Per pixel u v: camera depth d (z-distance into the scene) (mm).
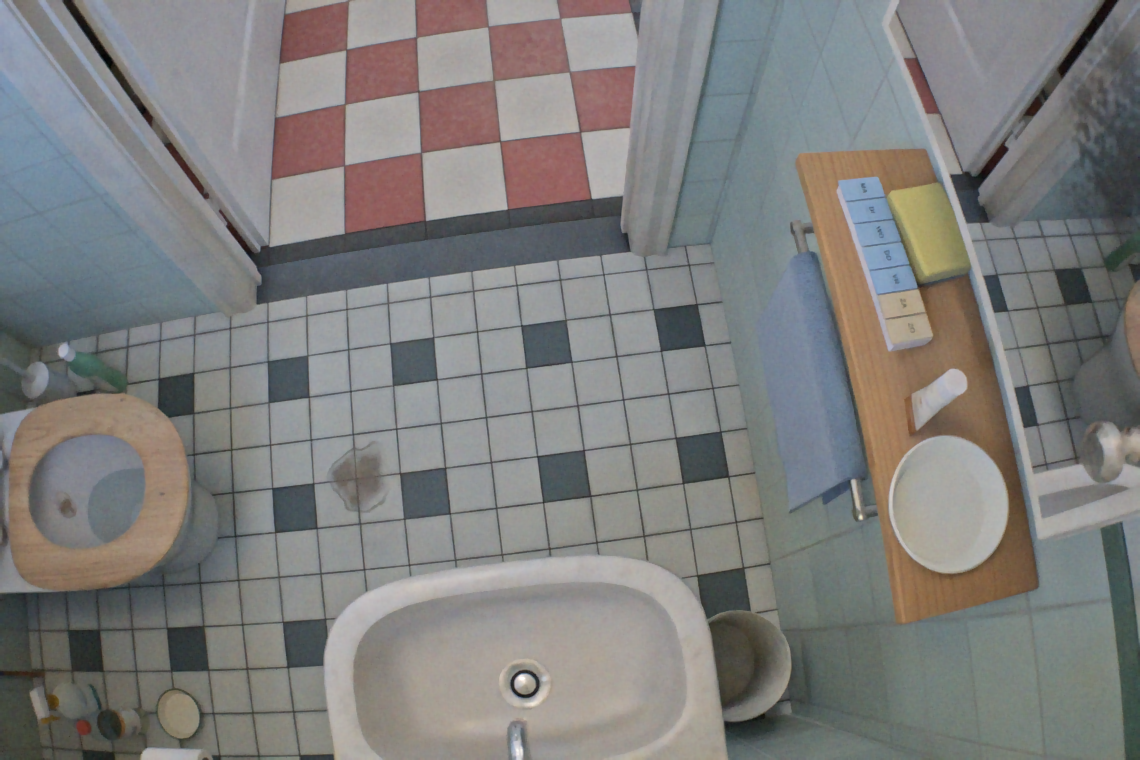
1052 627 648
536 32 2131
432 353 1875
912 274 729
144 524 1330
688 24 1155
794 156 1238
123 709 1555
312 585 1730
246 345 1883
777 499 1633
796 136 1210
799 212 1263
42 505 1436
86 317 1790
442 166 2010
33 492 1420
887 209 748
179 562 1631
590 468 1802
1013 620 724
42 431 1377
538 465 1808
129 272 1631
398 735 951
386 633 961
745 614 1481
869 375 726
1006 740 732
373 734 895
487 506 1780
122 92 1203
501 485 1792
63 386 1788
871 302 745
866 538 1145
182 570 1719
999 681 753
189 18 1440
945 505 686
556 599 1016
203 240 1587
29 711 1593
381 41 2131
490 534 1763
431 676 1011
